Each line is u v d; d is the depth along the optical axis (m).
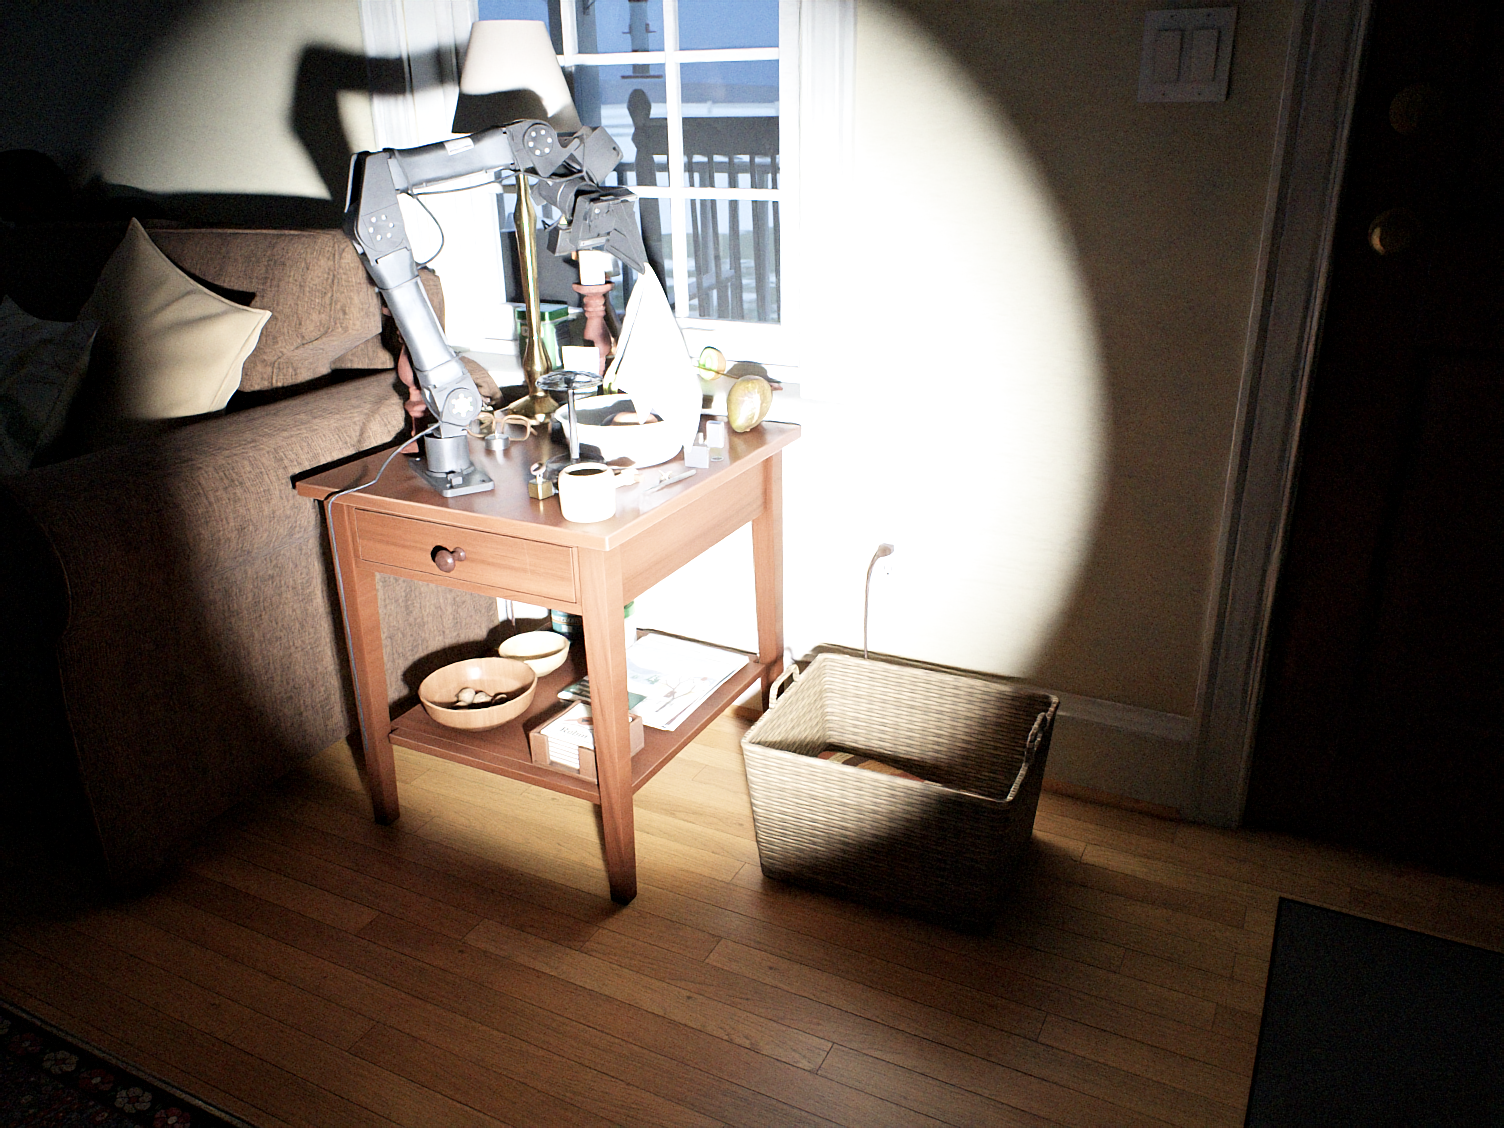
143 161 2.528
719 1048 1.475
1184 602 1.816
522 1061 1.460
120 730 1.666
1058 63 1.637
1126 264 1.686
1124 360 1.733
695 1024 1.514
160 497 1.600
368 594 1.798
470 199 2.267
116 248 2.151
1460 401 1.560
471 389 1.676
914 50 1.719
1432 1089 1.391
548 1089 1.418
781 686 2.135
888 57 1.740
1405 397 1.585
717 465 1.765
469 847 1.881
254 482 1.725
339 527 1.744
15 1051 1.481
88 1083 1.431
